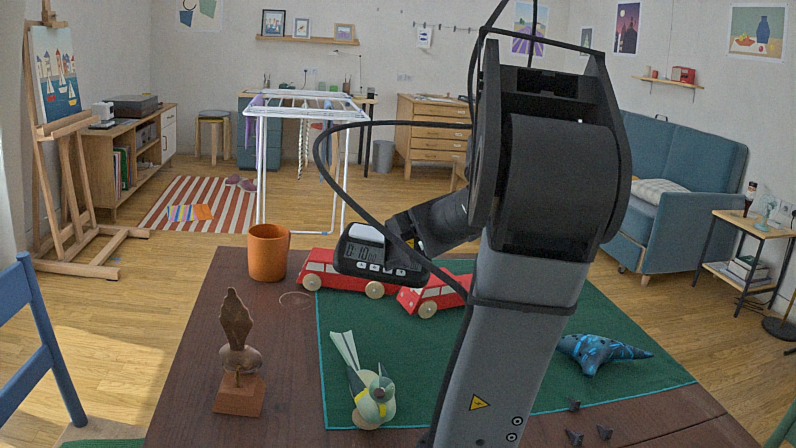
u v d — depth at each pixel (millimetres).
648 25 3271
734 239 2283
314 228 3053
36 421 1193
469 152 575
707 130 2640
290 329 723
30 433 1137
